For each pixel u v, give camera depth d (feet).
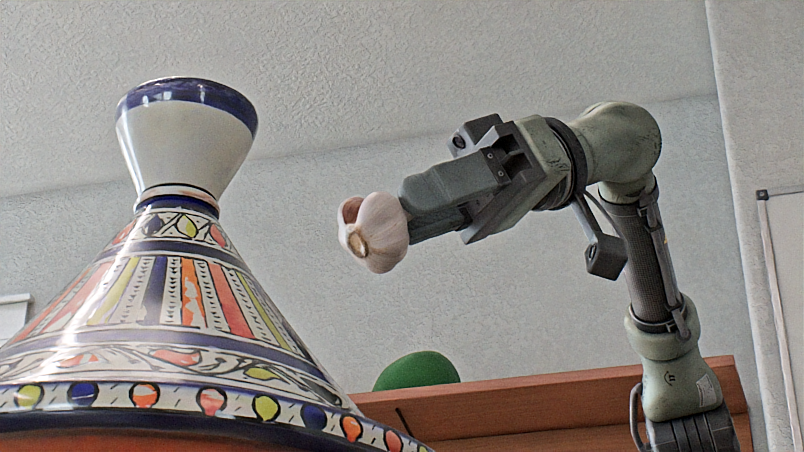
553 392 9.856
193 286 2.427
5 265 12.552
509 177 3.738
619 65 11.199
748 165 9.002
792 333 8.341
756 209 8.839
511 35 10.912
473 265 11.305
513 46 11.023
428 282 11.338
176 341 2.260
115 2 10.661
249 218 12.101
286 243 11.878
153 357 2.207
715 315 10.557
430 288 11.307
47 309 2.451
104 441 2.036
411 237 3.684
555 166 3.693
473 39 10.959
